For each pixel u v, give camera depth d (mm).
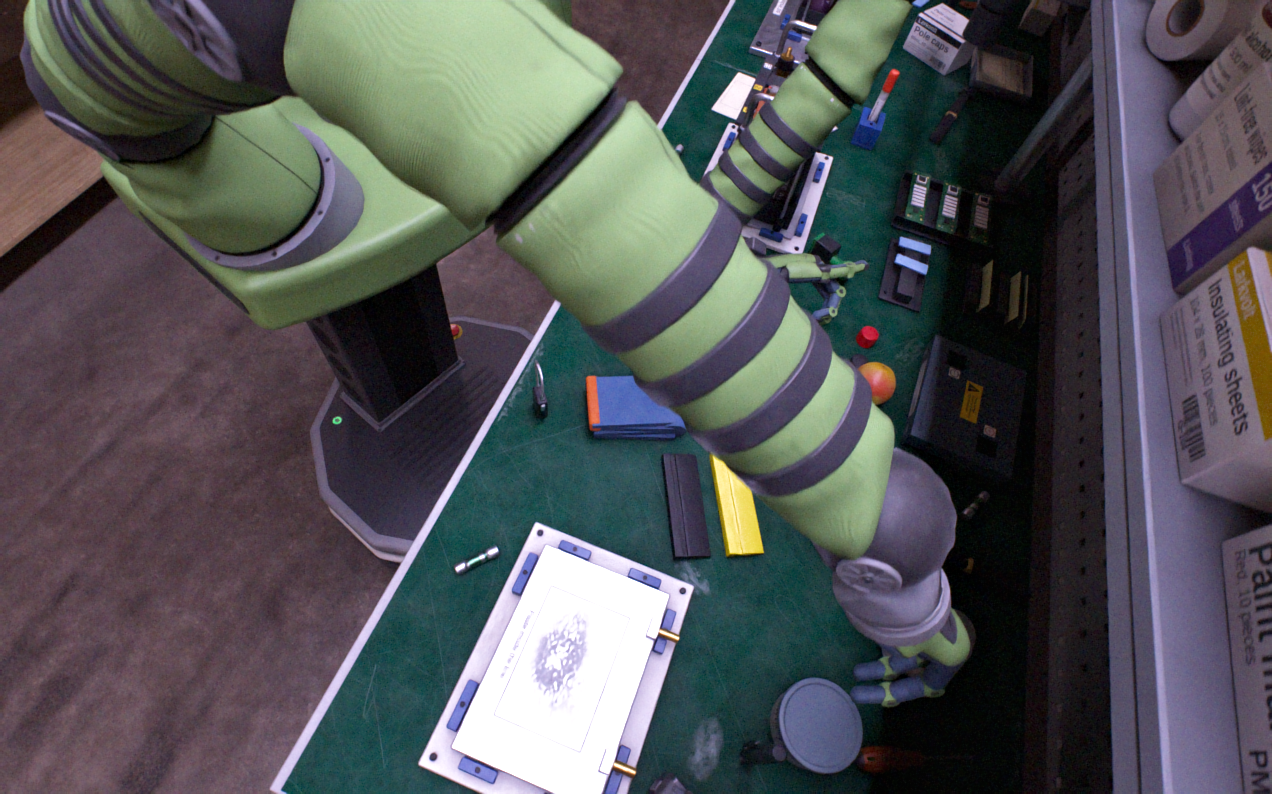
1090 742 651
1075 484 832
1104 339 390
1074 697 695
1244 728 266
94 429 1633
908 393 958
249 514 1569
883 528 317
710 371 261
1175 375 359
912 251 1080
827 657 750
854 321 1018
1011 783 703
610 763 642
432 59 209
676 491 825
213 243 619
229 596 1469
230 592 1474
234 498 1584
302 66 223
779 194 1038
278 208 611
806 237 1089
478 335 1596
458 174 225
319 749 648
